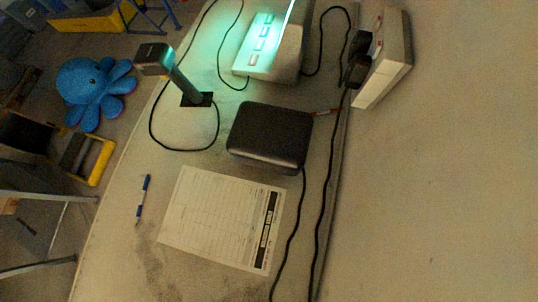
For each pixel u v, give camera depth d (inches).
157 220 16.69
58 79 52.04
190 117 20.01
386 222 8.01
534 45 3.11
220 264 15.20
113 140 61.01
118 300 14.44
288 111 13.80
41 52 84.19
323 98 19.70
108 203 17.47
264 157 12.89
